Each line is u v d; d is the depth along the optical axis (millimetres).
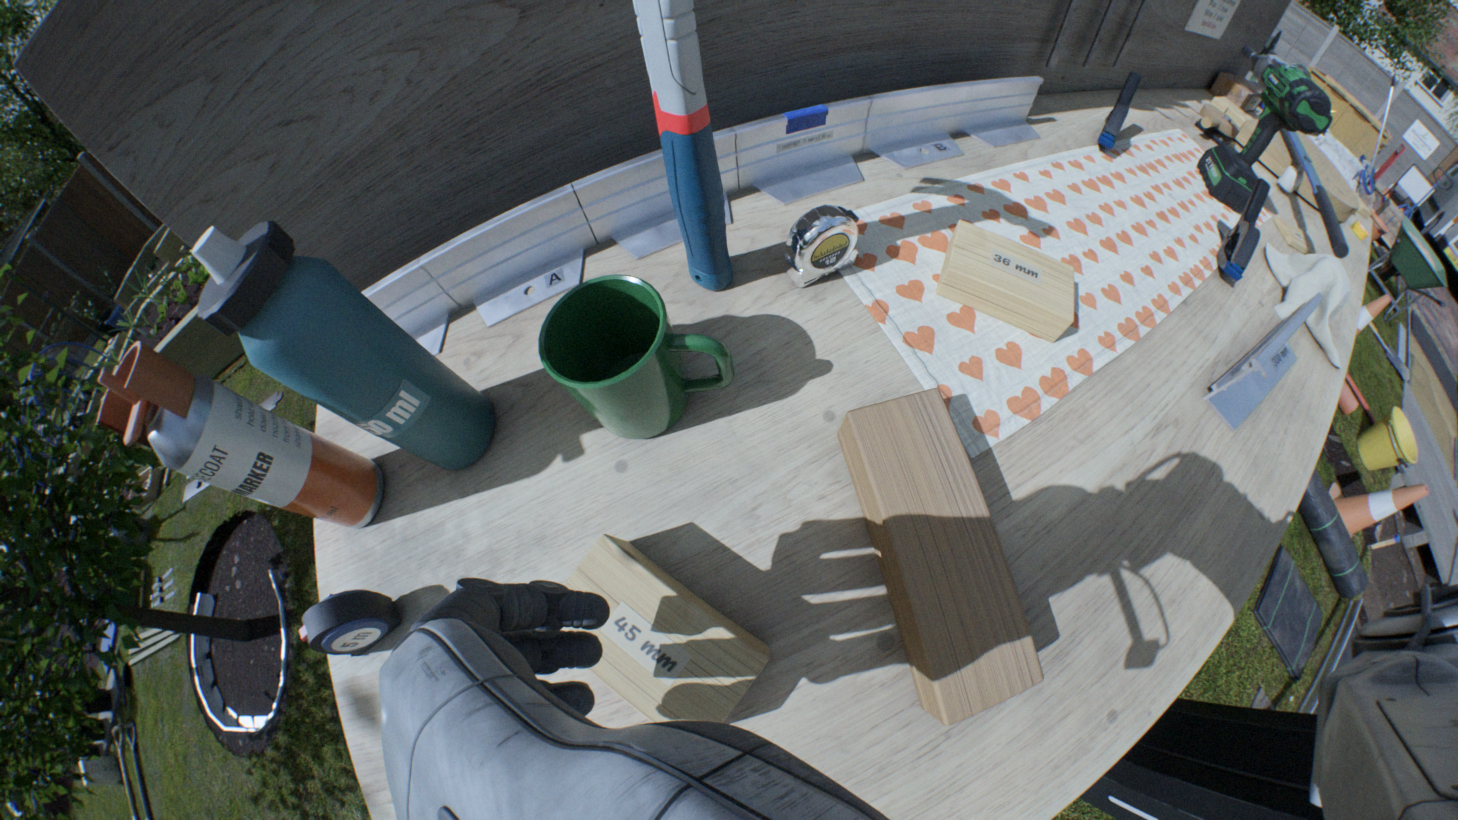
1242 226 327
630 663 202
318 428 328
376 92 226
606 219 386
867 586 256
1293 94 236
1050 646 224
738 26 327
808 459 297
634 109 361
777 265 379
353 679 221
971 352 328
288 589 986
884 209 408
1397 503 537
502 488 296
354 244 313
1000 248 332
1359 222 429
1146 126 532
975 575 213
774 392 322
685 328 353
